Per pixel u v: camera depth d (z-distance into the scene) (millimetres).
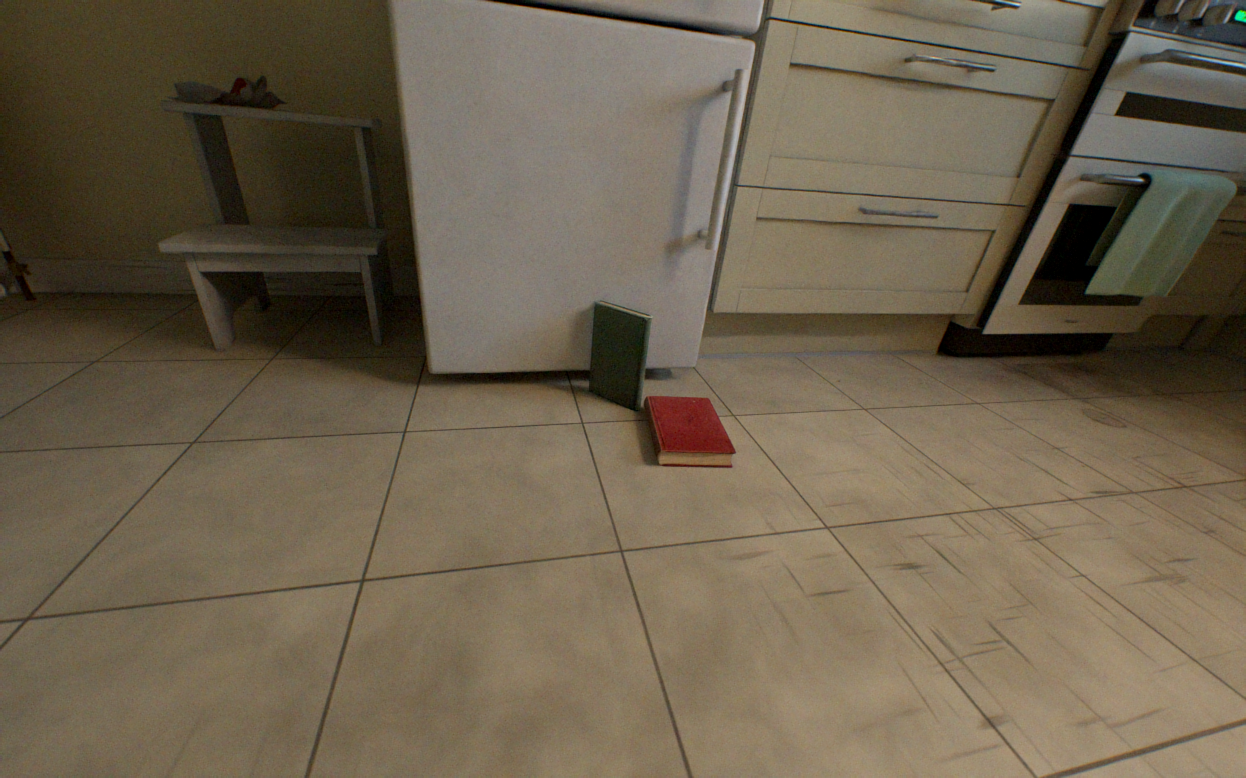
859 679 520
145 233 1298
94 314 1204
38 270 1274
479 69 748
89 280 1309
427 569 602
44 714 430
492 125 788
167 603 534
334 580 577
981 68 951
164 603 533
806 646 550
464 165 807
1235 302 1529
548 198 861
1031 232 1181
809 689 506
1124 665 561
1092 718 503
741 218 1038
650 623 560
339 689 469
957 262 1228
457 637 526
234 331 1133
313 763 414
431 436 856
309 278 1426
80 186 1221
